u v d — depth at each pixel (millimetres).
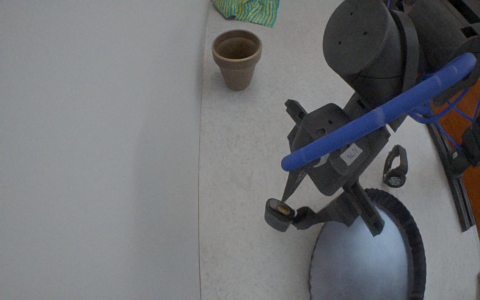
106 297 85
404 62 105
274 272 318
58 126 65
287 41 575
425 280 249
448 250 290
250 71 435
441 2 90
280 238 342
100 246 91
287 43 571
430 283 269
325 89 487
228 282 312
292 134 226
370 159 176
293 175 243
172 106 253
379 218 178
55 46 58
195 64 415
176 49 271
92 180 91
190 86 363
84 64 82
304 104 465
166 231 200
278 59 536
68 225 68
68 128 73
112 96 114
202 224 355
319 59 539
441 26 91
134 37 141
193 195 340
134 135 147
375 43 100
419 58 104
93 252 83
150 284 144
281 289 305
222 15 657
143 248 144
